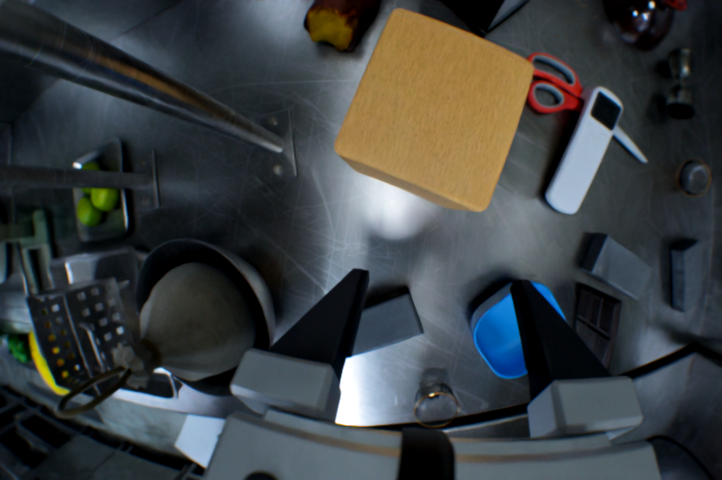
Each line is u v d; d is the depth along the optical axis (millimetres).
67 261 342
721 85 195
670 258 275
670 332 287
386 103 183
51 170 170
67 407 1594
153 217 323
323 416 51
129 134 312
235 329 247
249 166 305
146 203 313
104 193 296
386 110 183
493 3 206
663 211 269
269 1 277
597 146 241
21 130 333
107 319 277
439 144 184
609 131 233
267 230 312
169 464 1500
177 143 308
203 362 222
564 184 259
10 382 1772
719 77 194
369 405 331
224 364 243
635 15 207
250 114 297
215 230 318
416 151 185
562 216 284
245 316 262
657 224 272
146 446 1500
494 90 175
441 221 297
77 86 310
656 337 290
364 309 291
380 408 331
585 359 52
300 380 53
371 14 253
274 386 52
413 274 306
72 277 352
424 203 296
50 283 341
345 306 73
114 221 328
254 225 313
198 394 354
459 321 309
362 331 292
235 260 260
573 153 248
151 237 327
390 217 300
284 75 289
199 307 224
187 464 1415
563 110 269
